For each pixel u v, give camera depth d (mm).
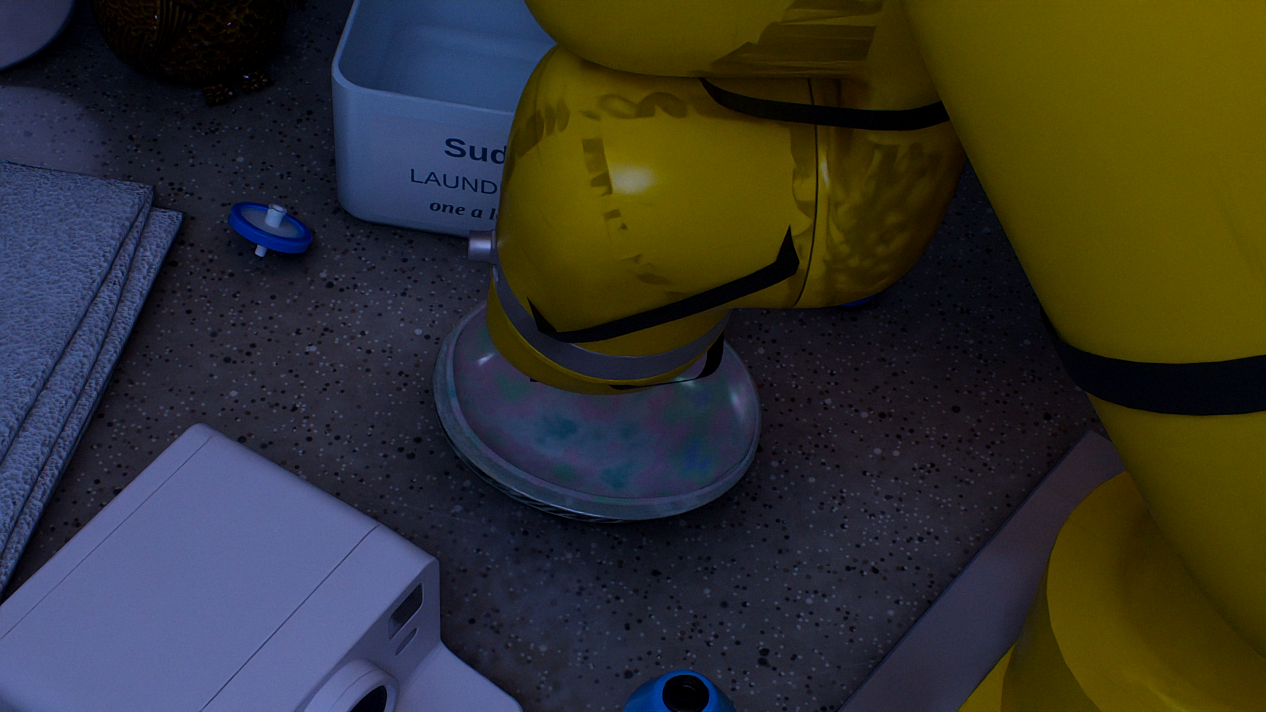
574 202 578
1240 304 392
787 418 818
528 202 593
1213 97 363
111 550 652
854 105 571
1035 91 374
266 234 830
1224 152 370
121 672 623
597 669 743
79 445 787
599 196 576
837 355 839
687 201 578
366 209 855
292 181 877
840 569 776
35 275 807
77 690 619
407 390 814
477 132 812
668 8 518
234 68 896
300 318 832
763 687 743
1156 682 652
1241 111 364
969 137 398
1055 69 368
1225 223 380
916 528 790
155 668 625
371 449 795
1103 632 666
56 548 758
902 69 541
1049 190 391
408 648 675
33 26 888
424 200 845
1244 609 462
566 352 652
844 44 531
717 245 586
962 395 831
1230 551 446
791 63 537
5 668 625
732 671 746
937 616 756
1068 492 794
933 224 599
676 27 523
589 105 580
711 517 786
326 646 633
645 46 530
